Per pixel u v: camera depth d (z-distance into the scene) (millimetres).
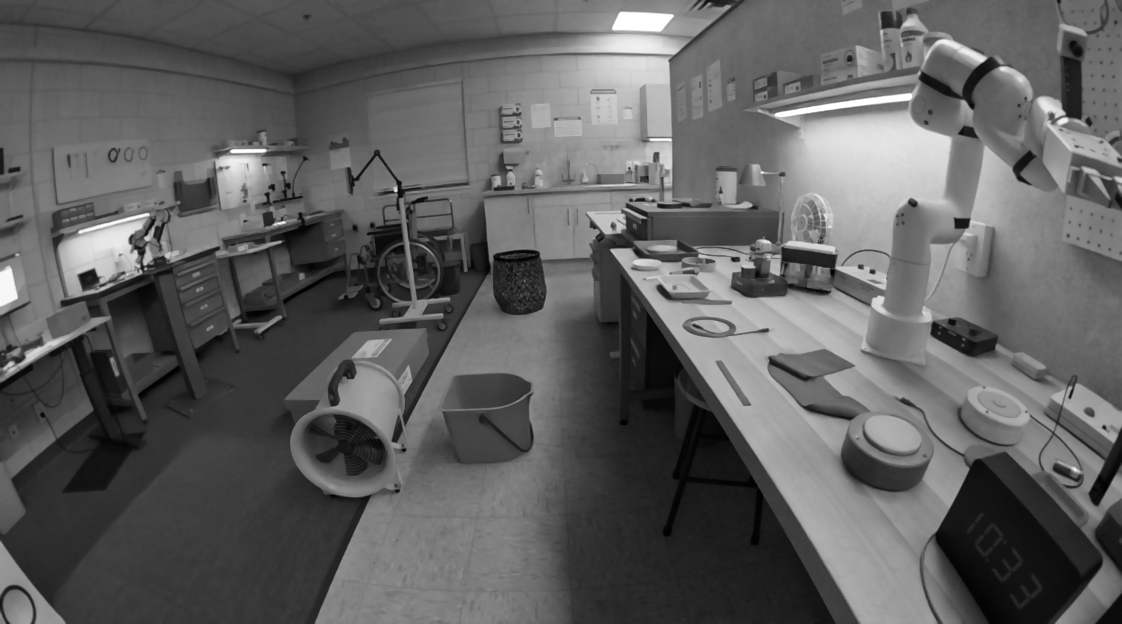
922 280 564
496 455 1578
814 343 700
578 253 4381
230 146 2845
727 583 995
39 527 734
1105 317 326
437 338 2857
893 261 599
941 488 321
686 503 1324
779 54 1373
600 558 1134
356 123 4286
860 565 268
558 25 3783
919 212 534
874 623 213
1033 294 507
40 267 1174
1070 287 409
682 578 1035
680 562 1092
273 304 3519
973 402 395
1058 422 343
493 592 1024
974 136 445
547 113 4388
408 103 4285
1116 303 298
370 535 1206
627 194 4184
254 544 1087
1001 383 476
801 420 485
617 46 4092
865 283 888
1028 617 127
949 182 538
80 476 1135
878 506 325
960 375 526
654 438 1694
